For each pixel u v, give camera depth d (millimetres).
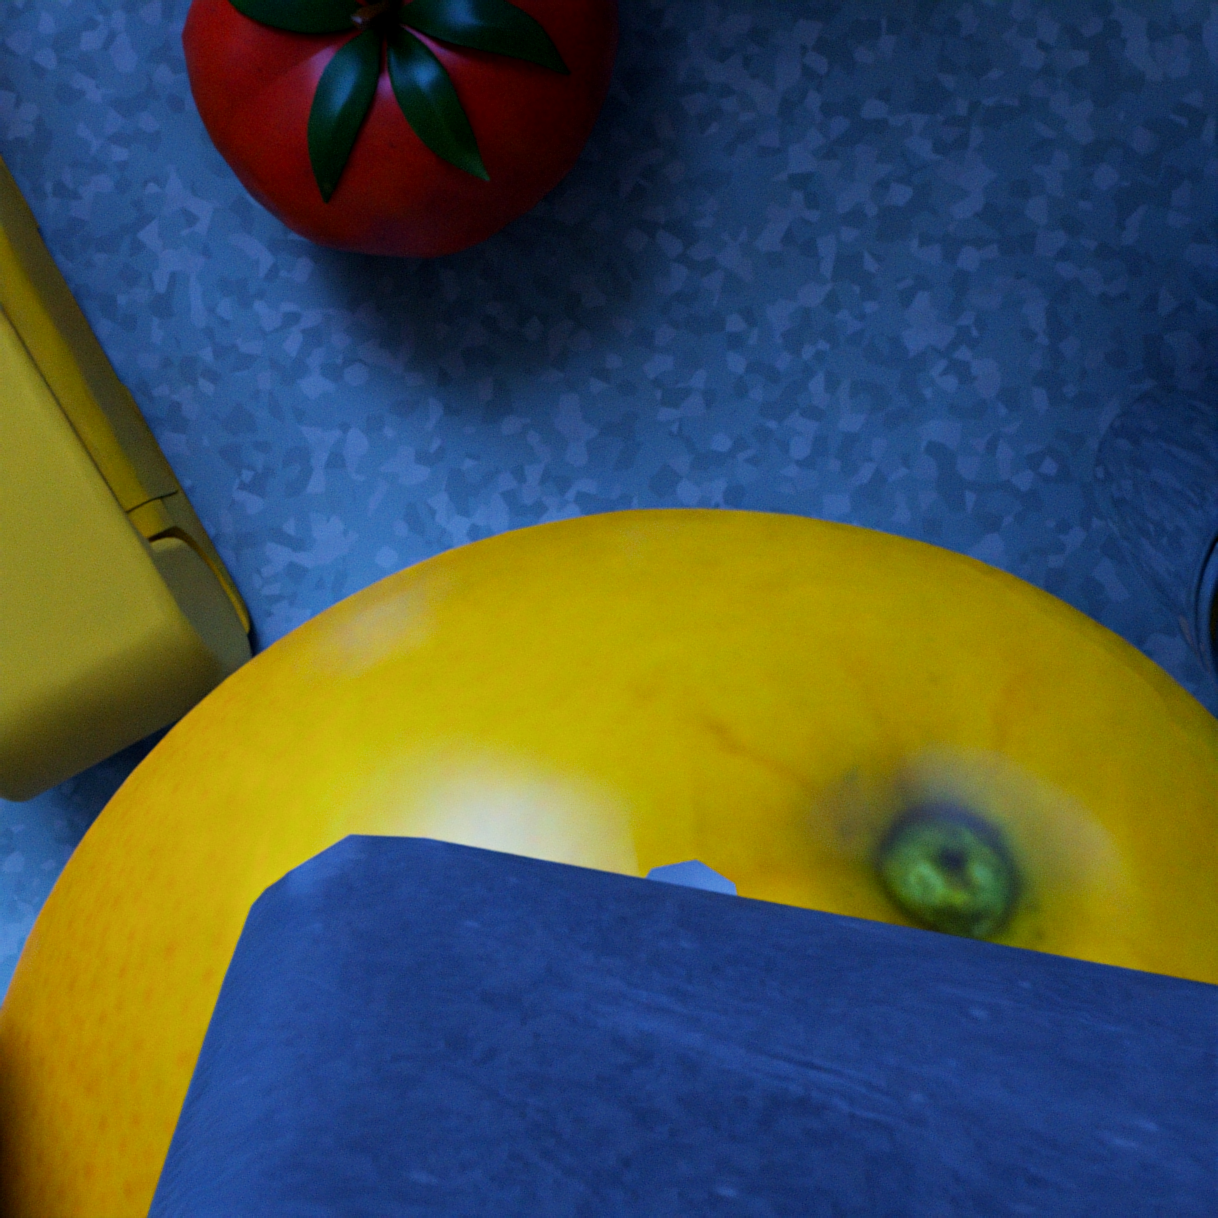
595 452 445
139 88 451
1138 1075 54
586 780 116
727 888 63
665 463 444
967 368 432
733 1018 54
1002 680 121
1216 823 121
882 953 58
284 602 459
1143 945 116
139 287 456
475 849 61
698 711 117
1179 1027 57
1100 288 427
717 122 434
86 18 451
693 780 115
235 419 456
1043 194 427
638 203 438
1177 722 124
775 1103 51
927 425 435
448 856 59
